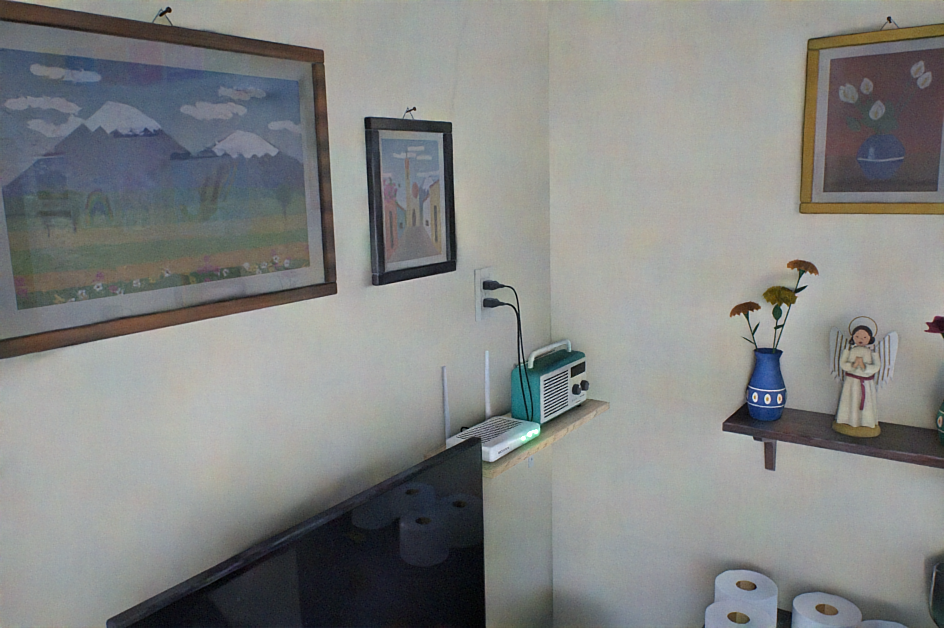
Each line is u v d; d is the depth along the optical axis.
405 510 1.267
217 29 1.085
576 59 1.793
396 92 1.402
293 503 1.277
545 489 1.997
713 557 1.790
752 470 1.703
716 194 1.653
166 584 1.090
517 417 1.693
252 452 1.197
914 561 1.539
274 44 1.145
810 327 1.584
